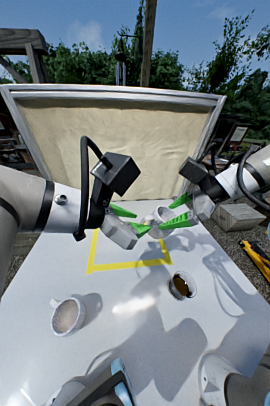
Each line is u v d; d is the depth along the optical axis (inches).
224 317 13.43
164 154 26.54
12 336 11.61
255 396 6.11
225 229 63.65
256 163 6.24
